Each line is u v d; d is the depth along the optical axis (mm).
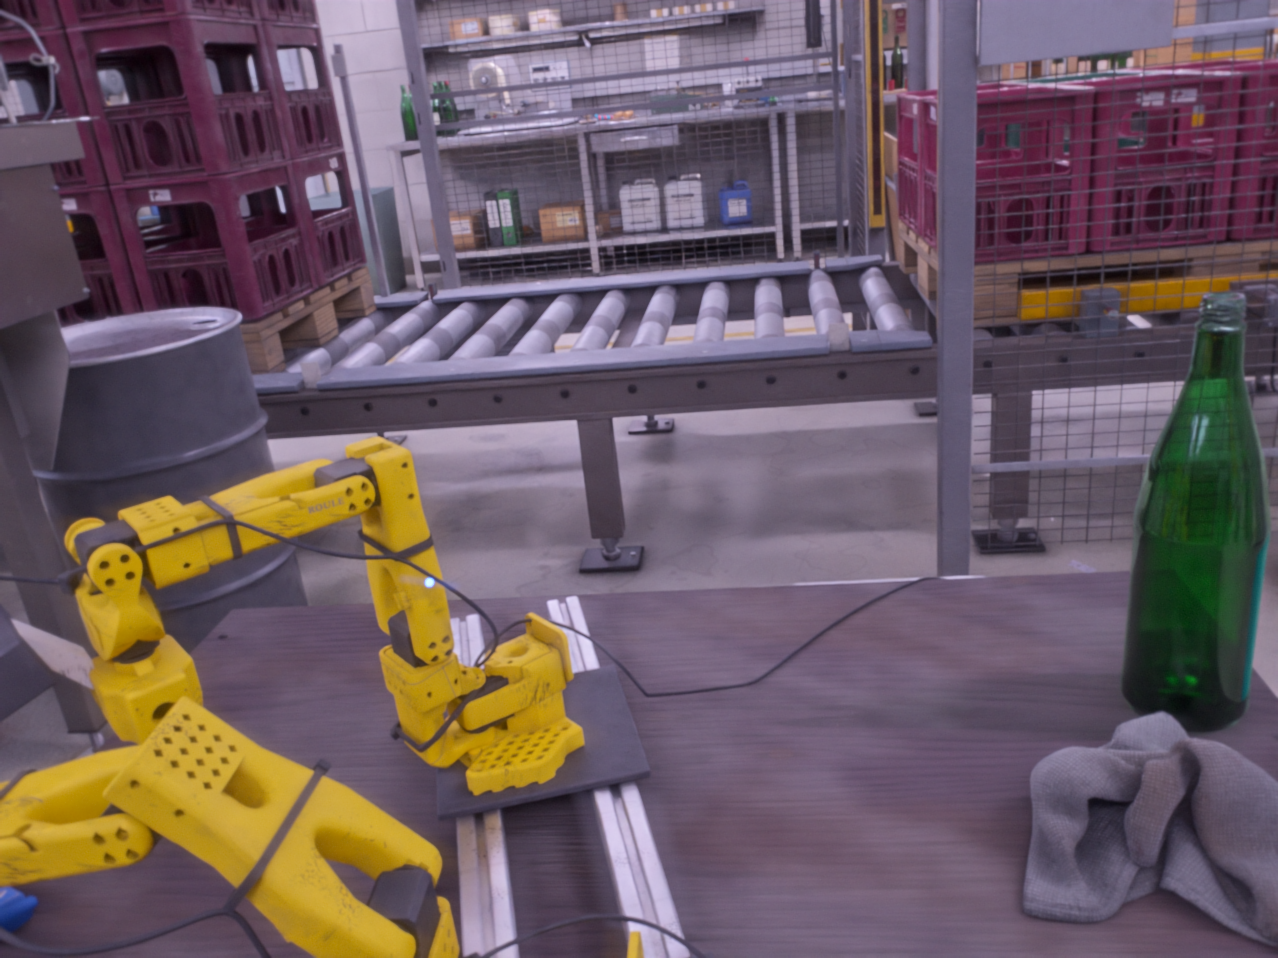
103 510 2061
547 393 2455
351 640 1022
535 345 2766
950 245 1984
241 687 959
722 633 964
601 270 6586
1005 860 664
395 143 6232
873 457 3120
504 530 2883
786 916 639
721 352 2391
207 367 2087
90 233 2930
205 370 2083
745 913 645
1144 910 616
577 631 790
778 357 2373
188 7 2366
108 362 1959
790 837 703
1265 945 585
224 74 3125
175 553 560
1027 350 2305
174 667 577
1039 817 655
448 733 735
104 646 561
